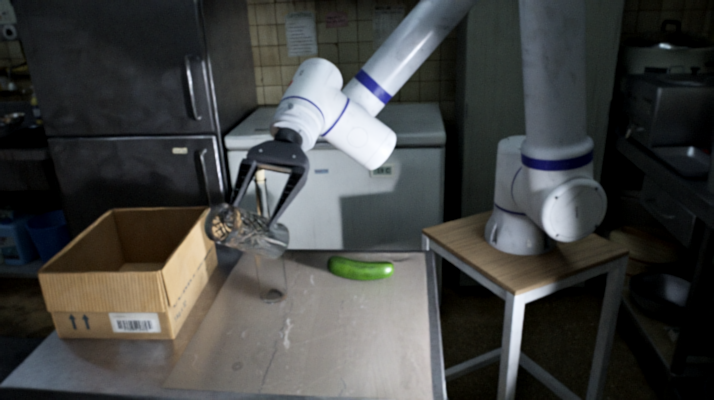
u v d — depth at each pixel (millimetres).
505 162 1356
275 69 2653
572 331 2203
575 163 1131
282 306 1095
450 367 2038
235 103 2358
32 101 2749
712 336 1827
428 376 879
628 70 2175
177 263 1023
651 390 1861
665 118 1779
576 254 1383
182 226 1249
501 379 1361
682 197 1568
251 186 2214
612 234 2277
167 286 971
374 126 1094
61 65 2069
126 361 953
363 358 930
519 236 1386
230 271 1246
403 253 1285
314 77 1055
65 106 2135
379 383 869
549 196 1151
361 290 1138
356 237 2252
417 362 913
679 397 1640
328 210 2217
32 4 1986
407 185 2134
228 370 917
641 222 2382
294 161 952
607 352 1512
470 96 2117
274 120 1003
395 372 892
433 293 1116
